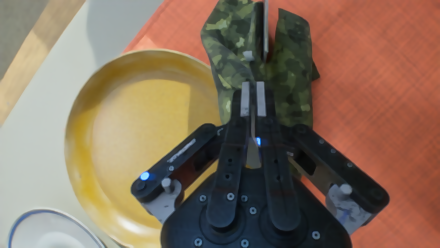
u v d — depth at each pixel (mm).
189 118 267
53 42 630
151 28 275
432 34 225
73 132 278
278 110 232
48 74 305
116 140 284
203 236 94
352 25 238
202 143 128
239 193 106
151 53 249
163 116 272
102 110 285
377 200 95
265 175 105
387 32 233
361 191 99
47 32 631
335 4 240
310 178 129
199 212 102
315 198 102
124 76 274
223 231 92
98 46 290
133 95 277
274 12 251
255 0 254
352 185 102
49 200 319
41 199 321
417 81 231
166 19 271
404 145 236
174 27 270
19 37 1176
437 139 231
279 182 102
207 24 248
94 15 288
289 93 216
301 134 125
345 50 242
